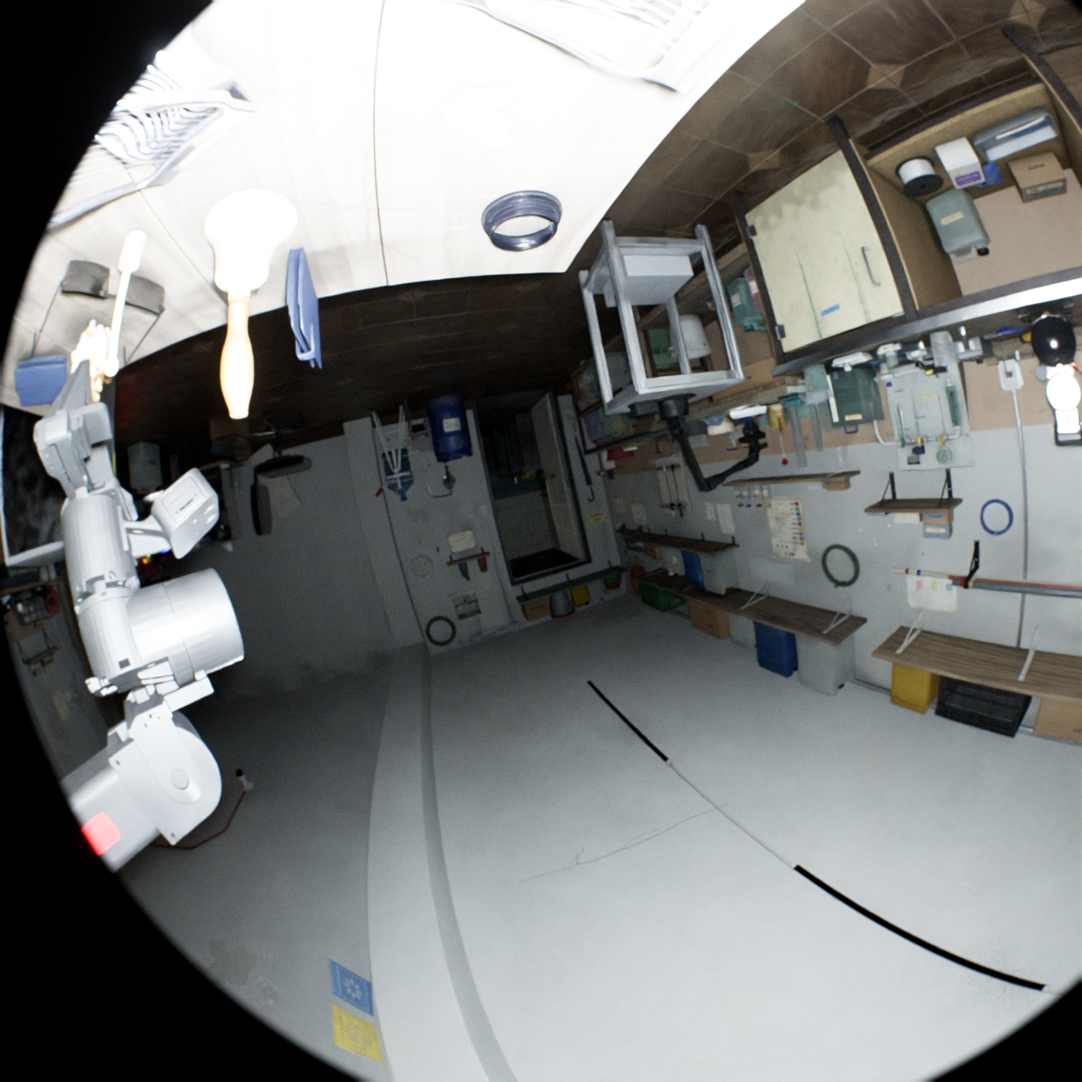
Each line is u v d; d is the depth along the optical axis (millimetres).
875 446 1783
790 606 2438
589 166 260
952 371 1201
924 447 1384
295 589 3137
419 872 967
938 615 1601
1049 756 934
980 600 1395
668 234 1637
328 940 561
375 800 1373
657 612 4121
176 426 1571
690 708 2346
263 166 122
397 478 3366
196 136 53
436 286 1596
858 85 677
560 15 108
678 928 871
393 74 112
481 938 812
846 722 1820
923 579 1658
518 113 183
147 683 91
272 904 599
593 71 158
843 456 1965
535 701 2723
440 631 3886
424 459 3866
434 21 86
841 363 1247
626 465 4184
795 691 2251
